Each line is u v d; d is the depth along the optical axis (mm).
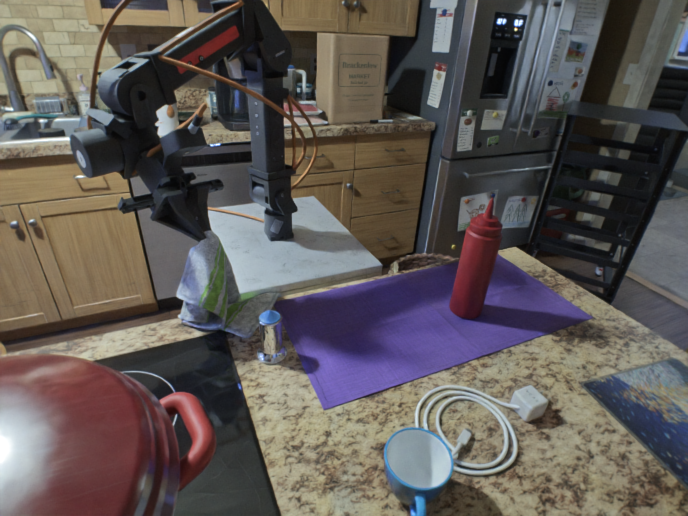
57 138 1548
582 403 532
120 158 548
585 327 674
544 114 2260
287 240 873
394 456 424
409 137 2154
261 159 770
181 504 392
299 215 990
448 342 626
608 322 689
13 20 1727
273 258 804
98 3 1567
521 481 434
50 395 275
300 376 553
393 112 2352
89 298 1860
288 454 451
